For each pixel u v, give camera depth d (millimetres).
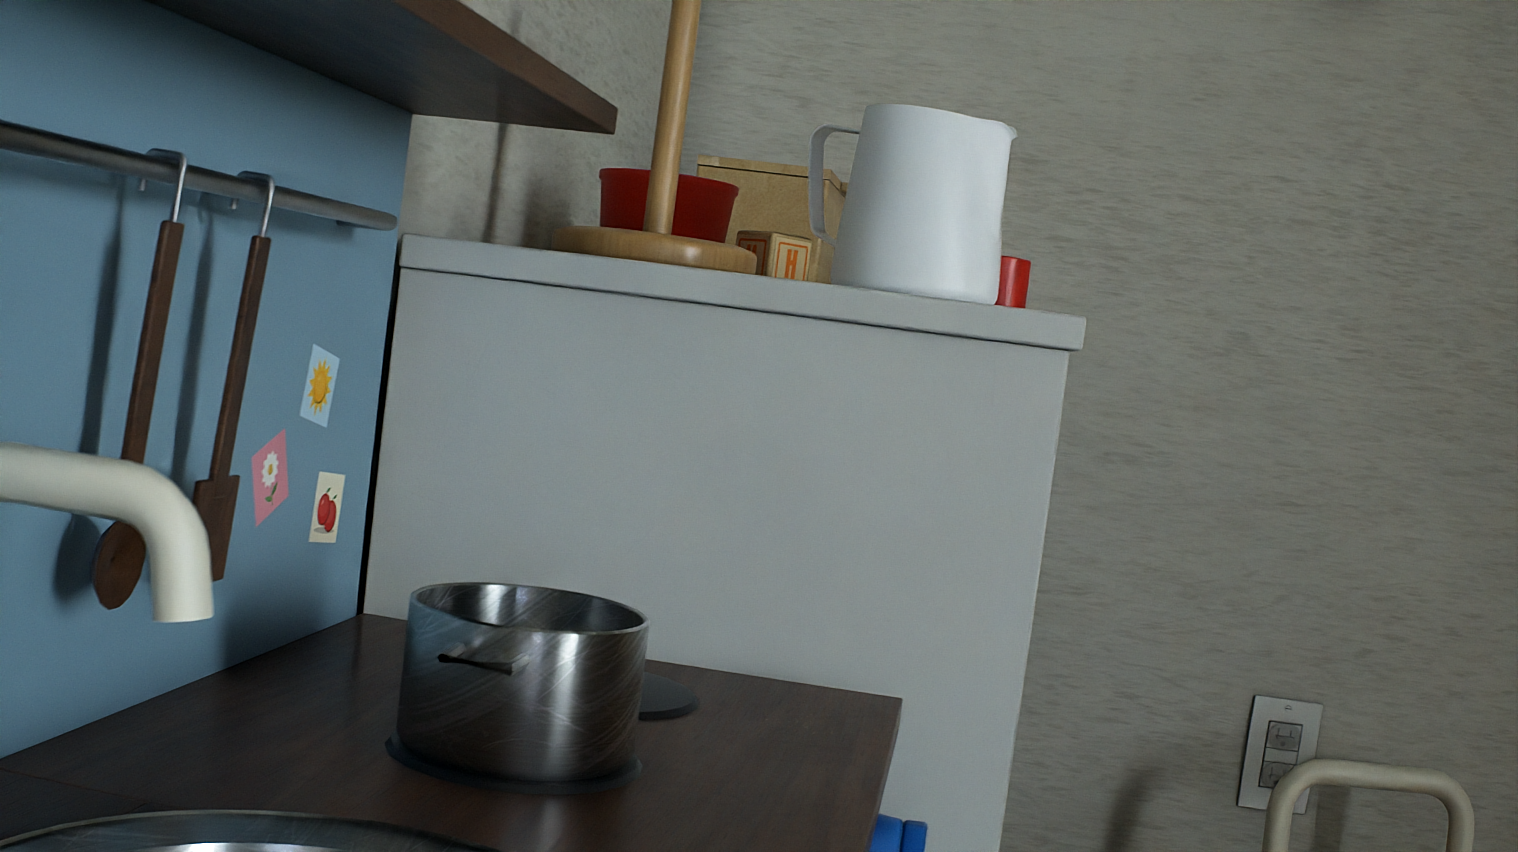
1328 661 1587
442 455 874
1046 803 1628
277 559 733
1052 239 1606
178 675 647
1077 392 1609
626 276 854
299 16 552
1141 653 1610
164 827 475
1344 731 1587
